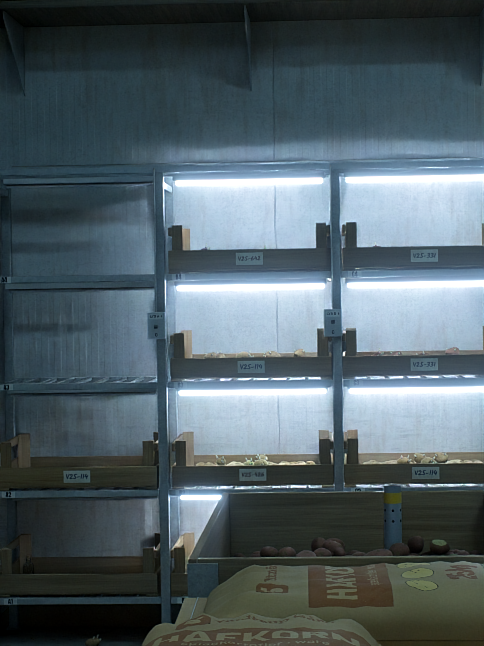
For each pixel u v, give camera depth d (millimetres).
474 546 4867
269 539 4897
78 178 6268
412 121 6461
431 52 6451
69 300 6544
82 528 6562
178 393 6531
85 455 6555
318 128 6480
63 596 6164
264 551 4686
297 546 4894
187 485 6106
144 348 6534
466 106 6449
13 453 6521
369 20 6460
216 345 6519
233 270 6145
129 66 6512
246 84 6490
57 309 6548
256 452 6520
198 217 6511
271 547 4693
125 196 6524
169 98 6506
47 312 6550
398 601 2959
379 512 4879
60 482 6128
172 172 6078
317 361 6073
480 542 4866
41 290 6301
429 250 6040
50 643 6271
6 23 6170
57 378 6513
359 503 4882
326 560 3712
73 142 6529
